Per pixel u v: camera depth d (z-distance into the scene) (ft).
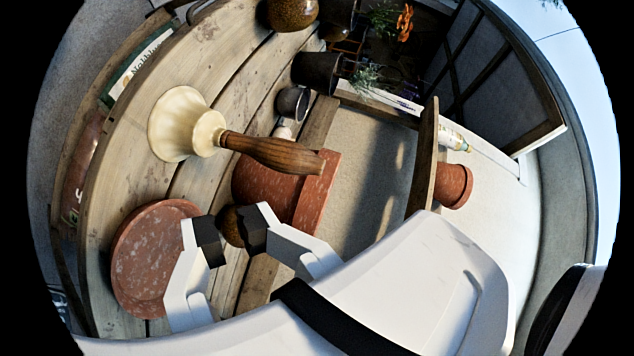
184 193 0.599
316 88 1.226
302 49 1.188
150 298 0.384
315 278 0.176
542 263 1.567
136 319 0.285
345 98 2.179
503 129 2.678
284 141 0.419
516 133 2.240
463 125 4.474
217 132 0.434
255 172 0.902
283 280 1.822
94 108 0.716
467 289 0.169
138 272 0.344
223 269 1.097
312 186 0.810
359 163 2.217
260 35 0.671
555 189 1.725
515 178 2.245
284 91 1.091
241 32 0.547
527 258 1.791
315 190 0.806
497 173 2.253
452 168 1.519
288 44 0.960
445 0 5.195
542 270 1.481
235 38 0.537
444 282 0.170
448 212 2.066
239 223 0.238
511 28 2.567
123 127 0.261
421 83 9.198
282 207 0.849
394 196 2.114
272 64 0.907
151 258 0.417
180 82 0.406
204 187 0.727
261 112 1.029
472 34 3.753
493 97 3.050
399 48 9.631
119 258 0.266
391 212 2.061
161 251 0.473
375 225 2.017
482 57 3.388
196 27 0.343
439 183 1.519
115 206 0.275
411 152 2.282
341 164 2.208
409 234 0.234
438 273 0.181
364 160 2.230
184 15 1.629
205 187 0.734
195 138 0.400
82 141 0.593
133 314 0.232
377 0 7.340
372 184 2.149
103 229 0.225
